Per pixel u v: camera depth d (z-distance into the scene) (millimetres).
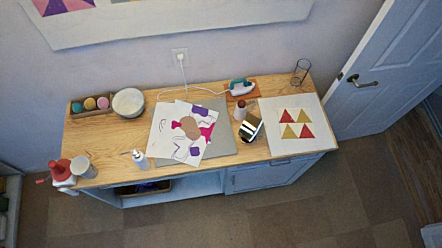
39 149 1583
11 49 839
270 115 1143
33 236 1671
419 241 1701
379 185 1900
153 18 834
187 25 887
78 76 1051
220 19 888
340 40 1128
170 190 1688
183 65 1106
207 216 1782
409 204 1830
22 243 1643
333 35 1091
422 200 1844
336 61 1272
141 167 988
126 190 1714
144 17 823
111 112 1139
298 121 1131
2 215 1594
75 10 740
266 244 1704
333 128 1744
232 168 1182
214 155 1046
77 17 767
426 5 790
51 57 923
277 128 1113
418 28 904
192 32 953
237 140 1092
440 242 1547
